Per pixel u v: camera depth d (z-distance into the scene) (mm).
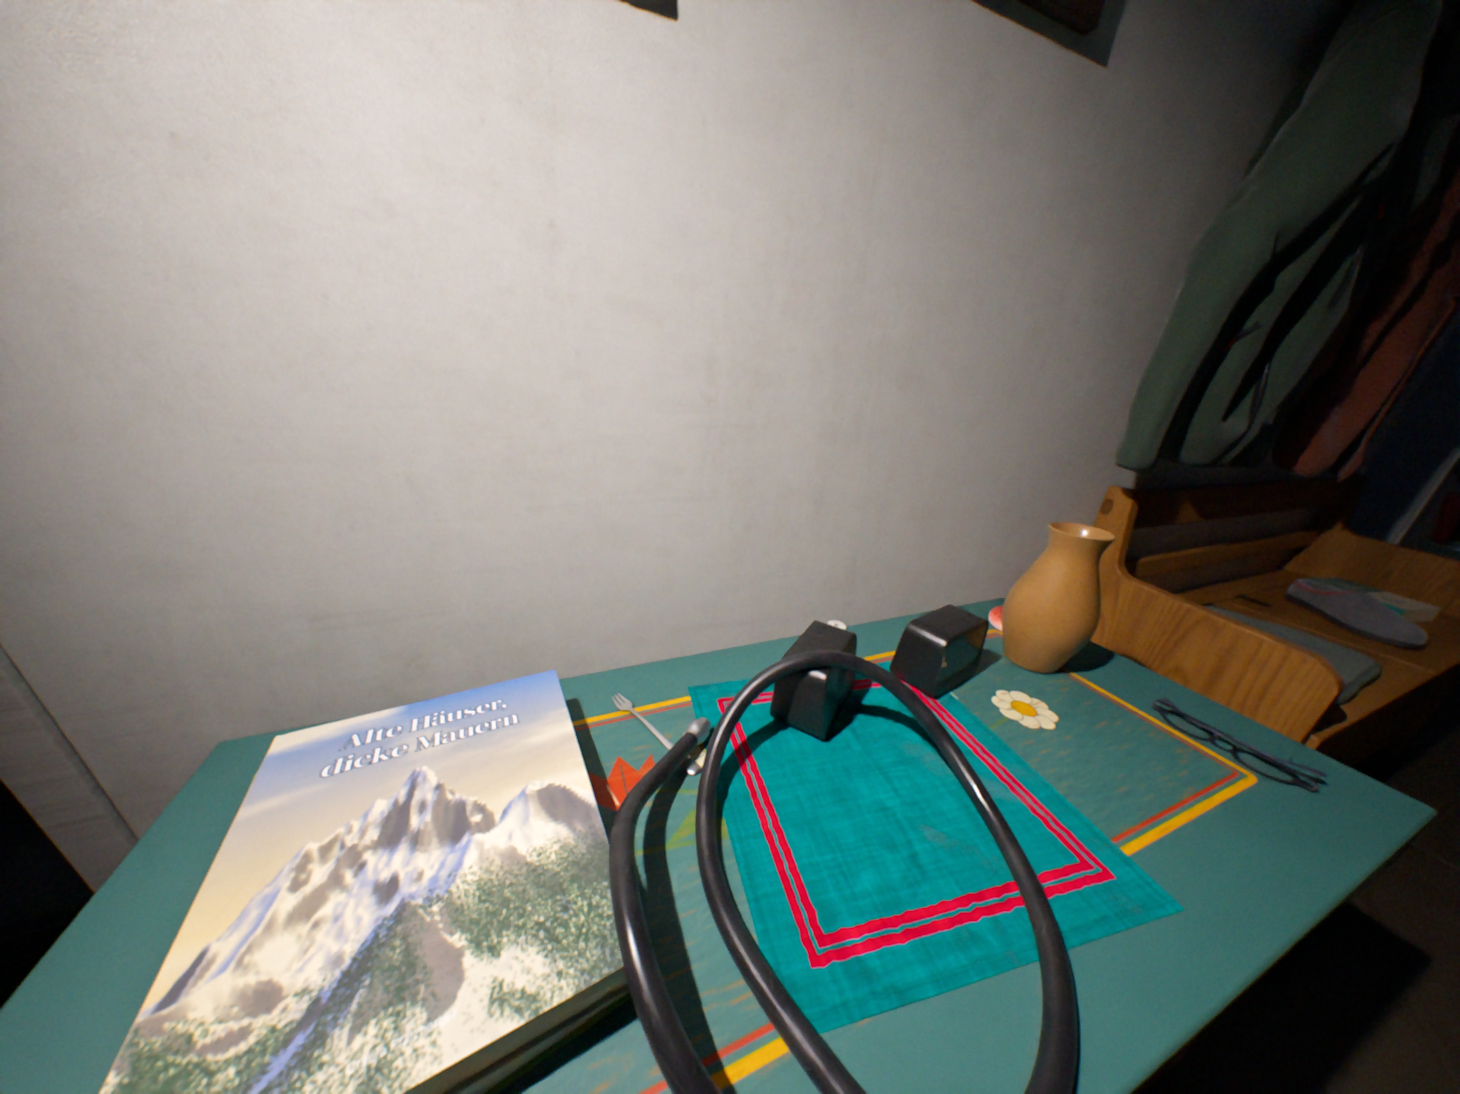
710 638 738
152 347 384
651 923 326
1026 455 854
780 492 679
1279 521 1419
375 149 388
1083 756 501
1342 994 805
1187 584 1346
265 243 385
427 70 382
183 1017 227
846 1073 243
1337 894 374
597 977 251
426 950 258
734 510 661
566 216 455
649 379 546
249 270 388
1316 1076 704
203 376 402
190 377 400
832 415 661
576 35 407
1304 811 449
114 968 287
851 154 532
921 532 828
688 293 525
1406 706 1147
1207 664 850
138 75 330
